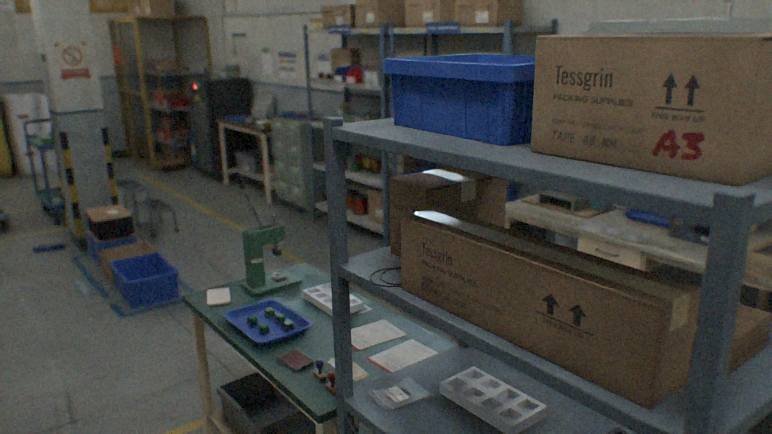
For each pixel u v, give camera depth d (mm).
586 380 1040
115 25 9116
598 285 986
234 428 2696
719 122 874
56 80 5107
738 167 867
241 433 2656
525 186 4637
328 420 1867
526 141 1229
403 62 1374
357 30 5136
